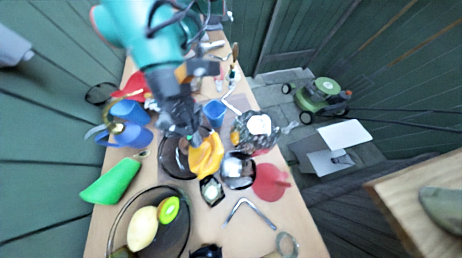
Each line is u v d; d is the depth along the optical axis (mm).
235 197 315
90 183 310
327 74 1574
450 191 163
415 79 972
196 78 421
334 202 703
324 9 1168
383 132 1226
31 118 234
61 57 310
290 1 1031
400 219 169
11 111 212
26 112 229
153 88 175
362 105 1343
